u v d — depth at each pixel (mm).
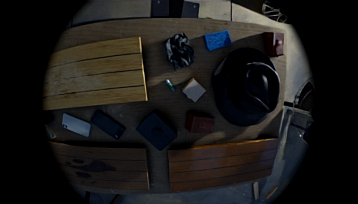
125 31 450
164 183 590
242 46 493
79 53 416
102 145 529
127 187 538
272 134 586
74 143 518
